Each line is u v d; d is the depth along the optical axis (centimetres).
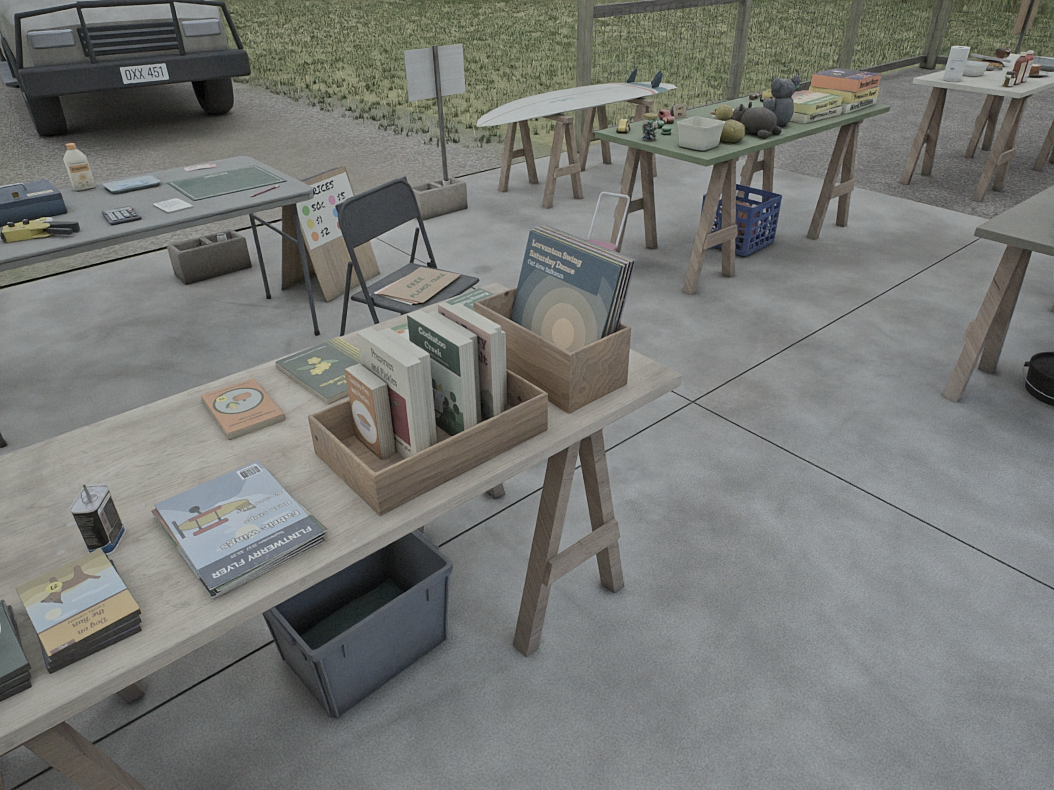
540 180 584.7
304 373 186.5
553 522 188.2
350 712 192.9
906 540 244.8
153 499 148.9
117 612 119.2
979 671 202.2
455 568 235.5
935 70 991.3
